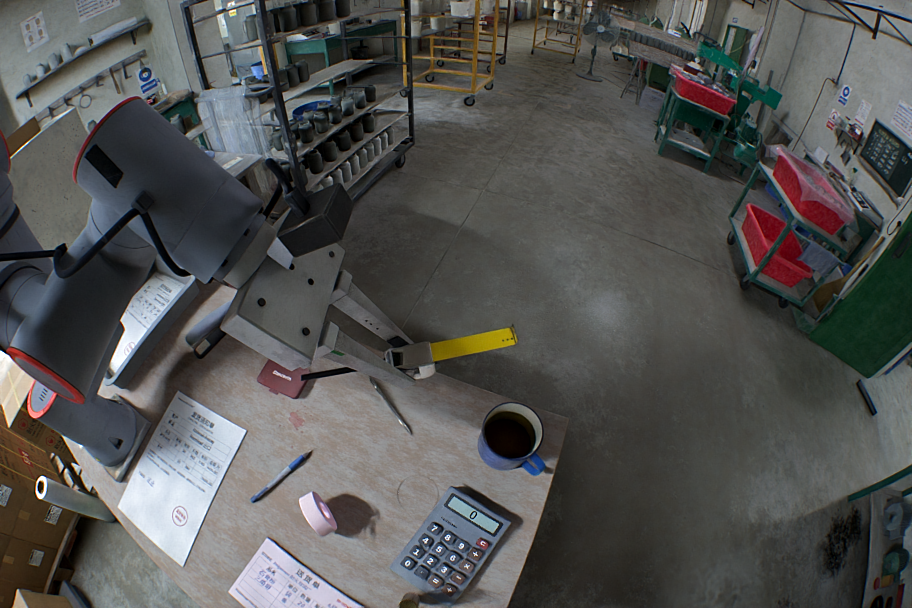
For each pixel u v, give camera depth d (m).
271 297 0.236
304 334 0.249
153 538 0.404
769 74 2.708
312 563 0.428
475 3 2.473
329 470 0.526
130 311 0.709
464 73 3.762
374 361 0.312
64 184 0.490
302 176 1.479
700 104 2.365
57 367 0.139
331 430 0.570
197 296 0.755
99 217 0.168
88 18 1.089
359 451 0.549
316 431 0.567
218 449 0.529
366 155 1.999
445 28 3.300
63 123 0.419
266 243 0.234
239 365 0.642
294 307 0.251
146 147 0.155
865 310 1.100
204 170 0.190
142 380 0.604
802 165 1.382
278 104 1.161
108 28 1.266
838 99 1.569
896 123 0.787
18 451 0.690
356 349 0.298
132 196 0.160
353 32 3.440
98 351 0.182
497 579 0.421
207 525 0.443
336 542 0.453
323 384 0.624
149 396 0.583
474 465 0.537
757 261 1.670
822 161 1.887
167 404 0.576
